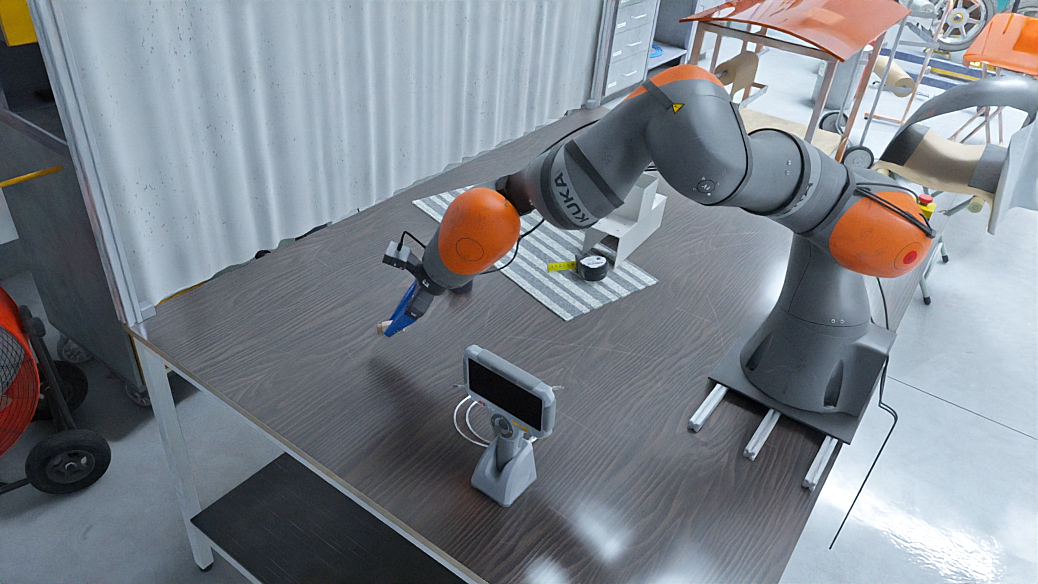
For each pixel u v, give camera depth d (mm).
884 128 5368
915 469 2482
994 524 2310
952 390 2860
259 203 1678
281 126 1640
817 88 5649
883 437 2601
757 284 1813
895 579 2106
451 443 1281
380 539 1801
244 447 2304
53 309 2391
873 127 5366
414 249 1809
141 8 1280
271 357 1428
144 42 1307
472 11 2043
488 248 1200
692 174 1013
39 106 2019
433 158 2139
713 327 1643
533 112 2487
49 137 1814
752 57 3420
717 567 1116
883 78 4270
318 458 1226
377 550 1775
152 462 2223
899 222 1164
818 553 2159
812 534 2215
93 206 1313
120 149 1346
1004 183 2894
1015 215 4288
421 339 1515
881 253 1179
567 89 2644
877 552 2180
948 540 2241
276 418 1294
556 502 1193
